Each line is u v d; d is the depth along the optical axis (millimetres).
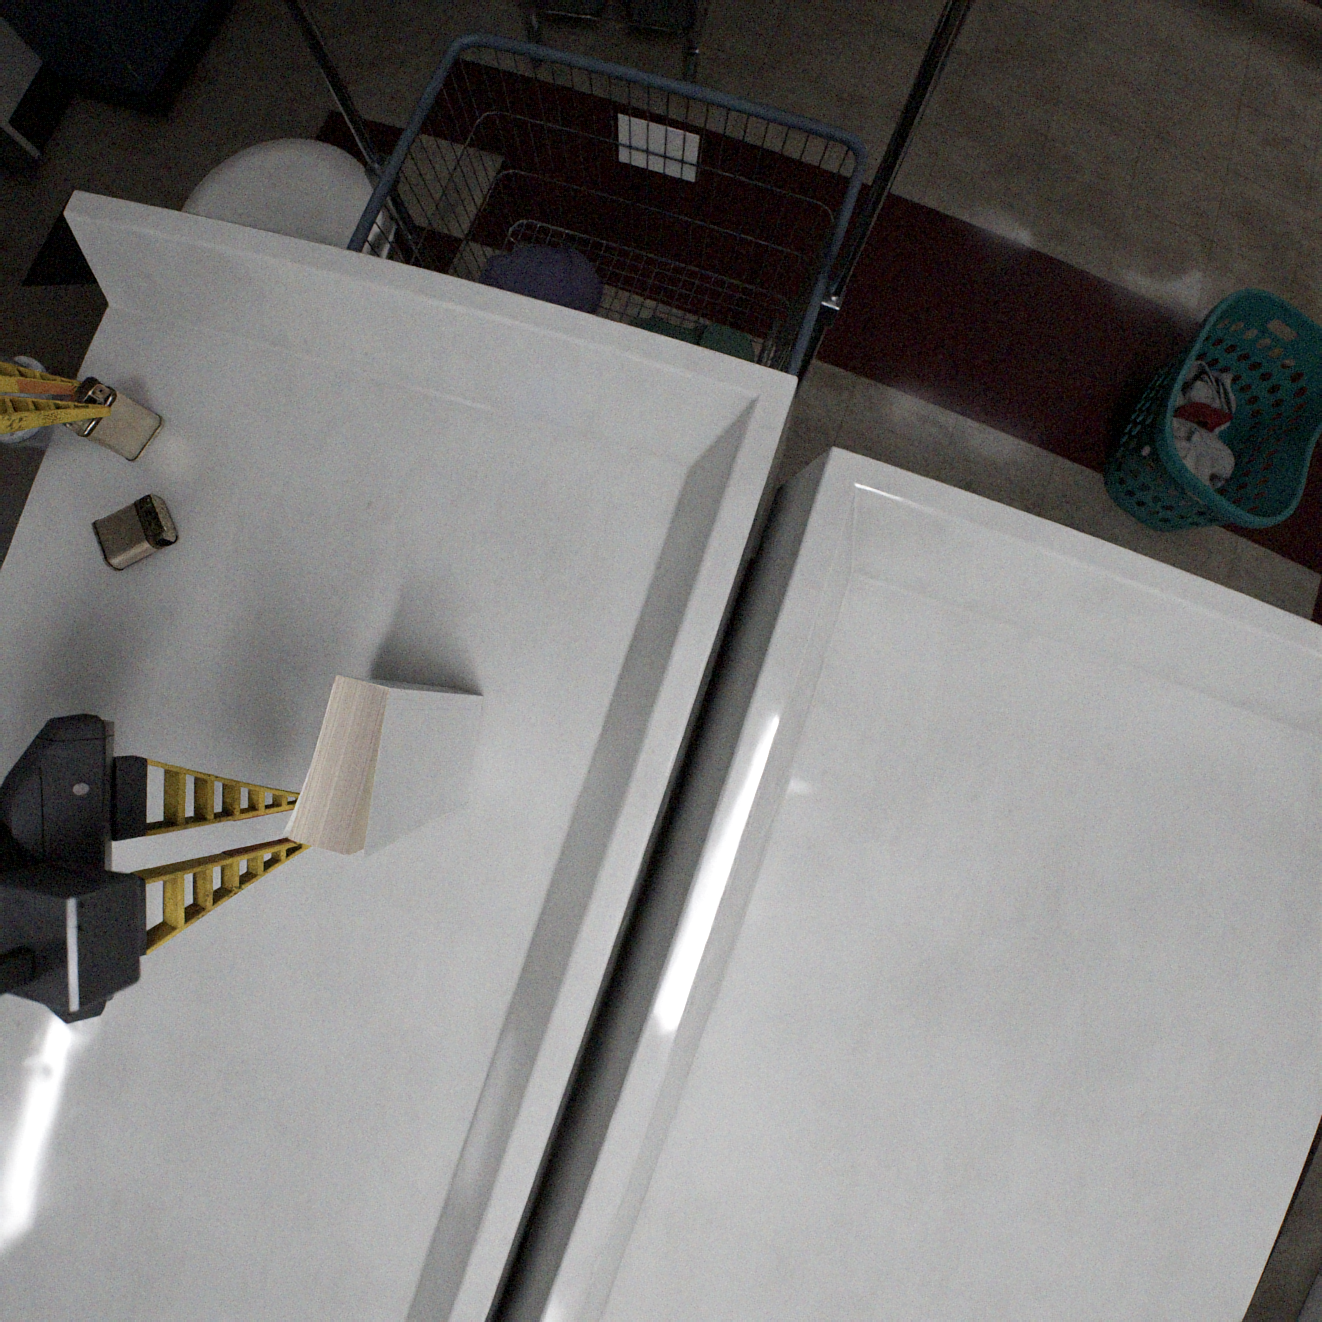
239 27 1441
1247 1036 460
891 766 477
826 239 763
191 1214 458
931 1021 465
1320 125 1404
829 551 407
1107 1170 455
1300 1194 1236
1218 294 1372
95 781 217
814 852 474
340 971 471
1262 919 466
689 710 402
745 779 398
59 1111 464
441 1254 428
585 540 490
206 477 496
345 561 491
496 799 478
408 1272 455
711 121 1407
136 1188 460
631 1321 451
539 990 422
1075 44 1419
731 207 1391
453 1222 427
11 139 1342
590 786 461
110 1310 452
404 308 432
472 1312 377
